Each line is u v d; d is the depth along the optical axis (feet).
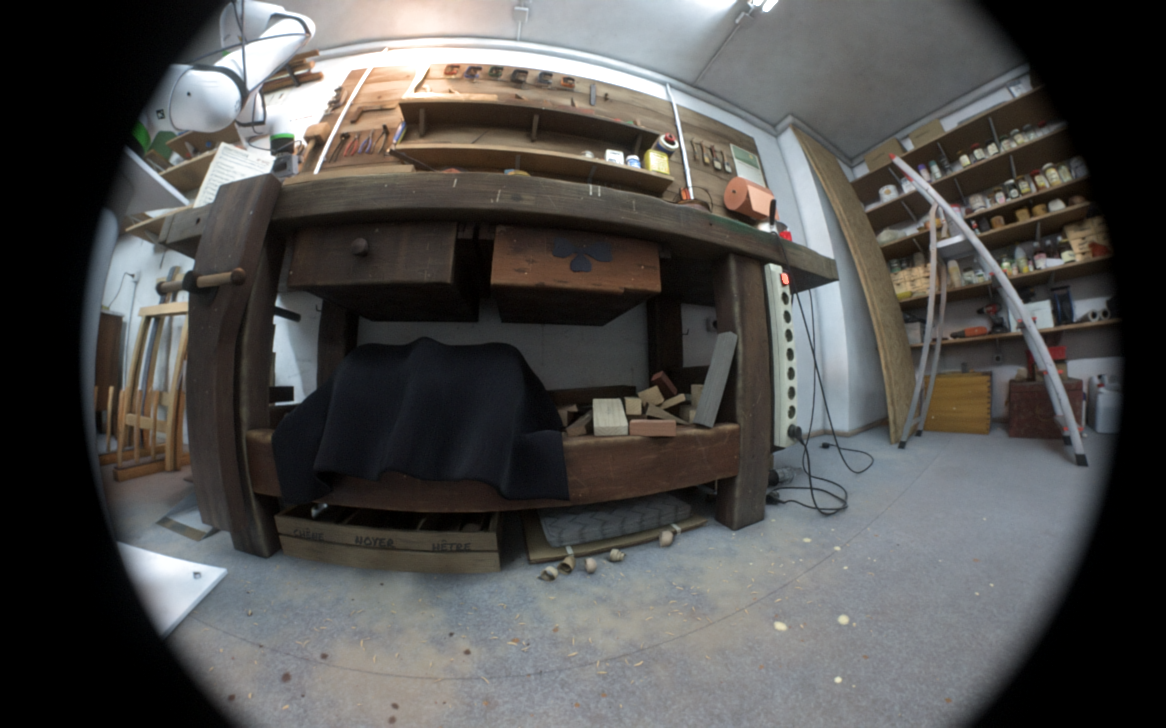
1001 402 2.914
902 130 4.278
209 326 0.853
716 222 2.245
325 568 1.207
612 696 0.751
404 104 2.795
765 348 2.380
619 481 1.884
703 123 5.038
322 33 2.065
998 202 2.146
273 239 1.287
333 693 0.430
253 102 1.027
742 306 2.328
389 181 1.472
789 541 1.835
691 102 5.122
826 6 2.145
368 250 1.535
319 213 1.302
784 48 3.454
